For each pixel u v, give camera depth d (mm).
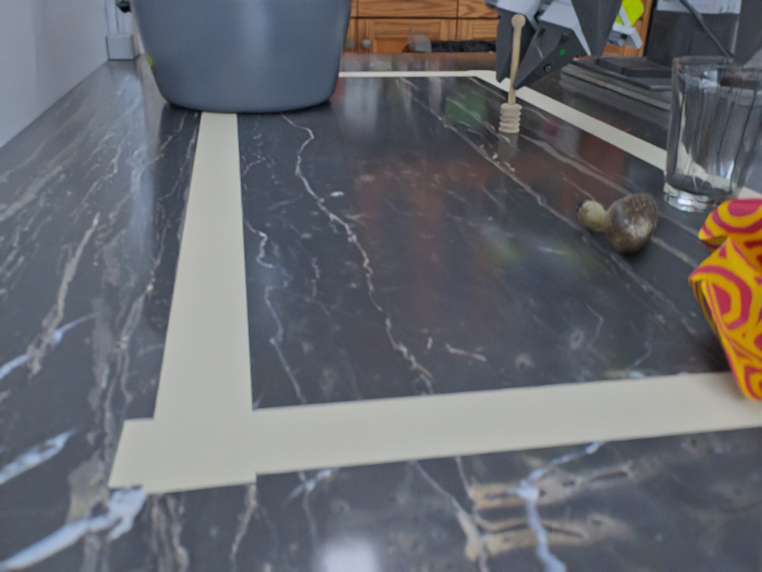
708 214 490
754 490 234
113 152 609
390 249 420
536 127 733
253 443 251
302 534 213
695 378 296
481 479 236
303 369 297
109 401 273
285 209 482
